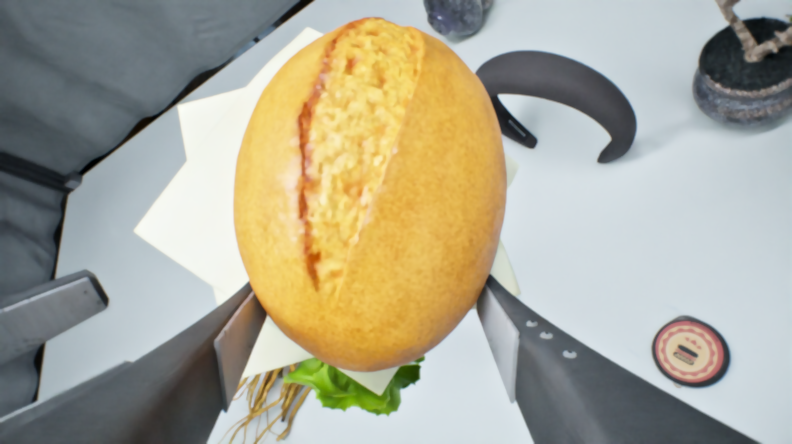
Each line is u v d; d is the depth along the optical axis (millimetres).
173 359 91
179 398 84
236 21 892
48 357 932
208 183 160
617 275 450
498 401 467
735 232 412
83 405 75
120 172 1033
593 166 497
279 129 115
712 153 442
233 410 637
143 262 867
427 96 117
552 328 105
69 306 129
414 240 111
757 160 421
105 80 932
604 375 84
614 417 72
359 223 111
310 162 110
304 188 110
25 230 1050
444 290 118
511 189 537
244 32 917
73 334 911
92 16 834
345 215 110
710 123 452
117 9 831
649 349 416
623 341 428
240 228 124
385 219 109
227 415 639
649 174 466
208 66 971
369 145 112
